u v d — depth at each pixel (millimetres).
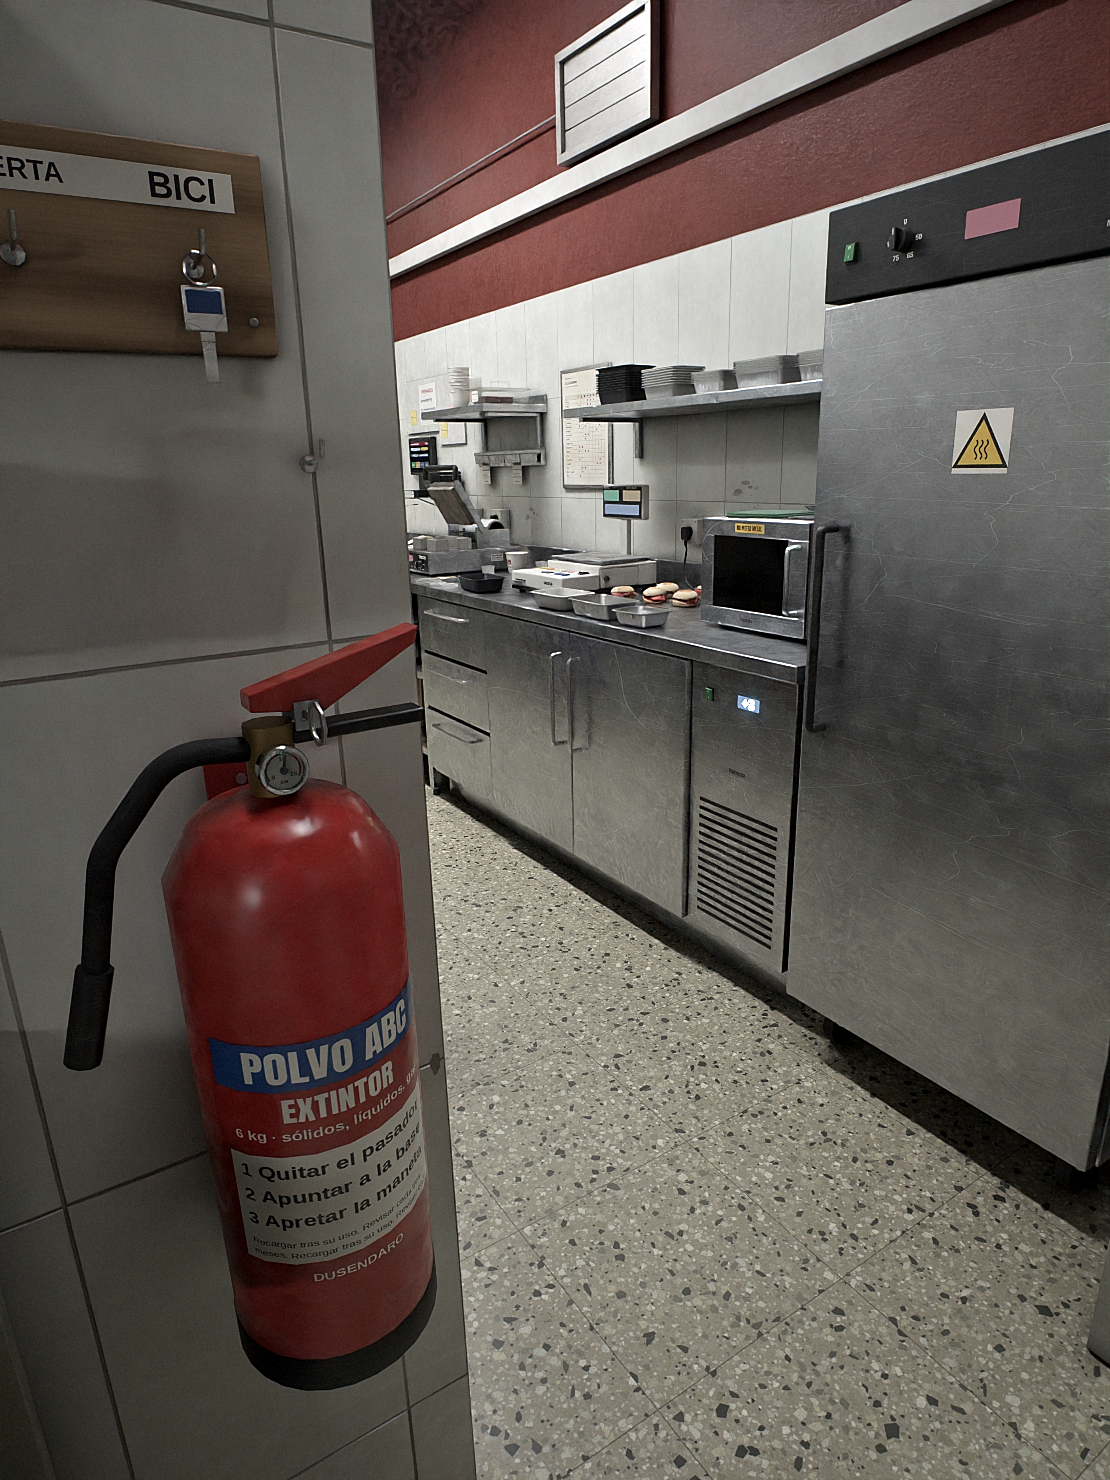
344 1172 589
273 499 635
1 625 562
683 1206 1674
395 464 678
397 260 4598
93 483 572
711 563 2382
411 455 4877
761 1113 1910
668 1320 1448
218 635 636
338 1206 594
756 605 2506
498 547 3869
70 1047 542
